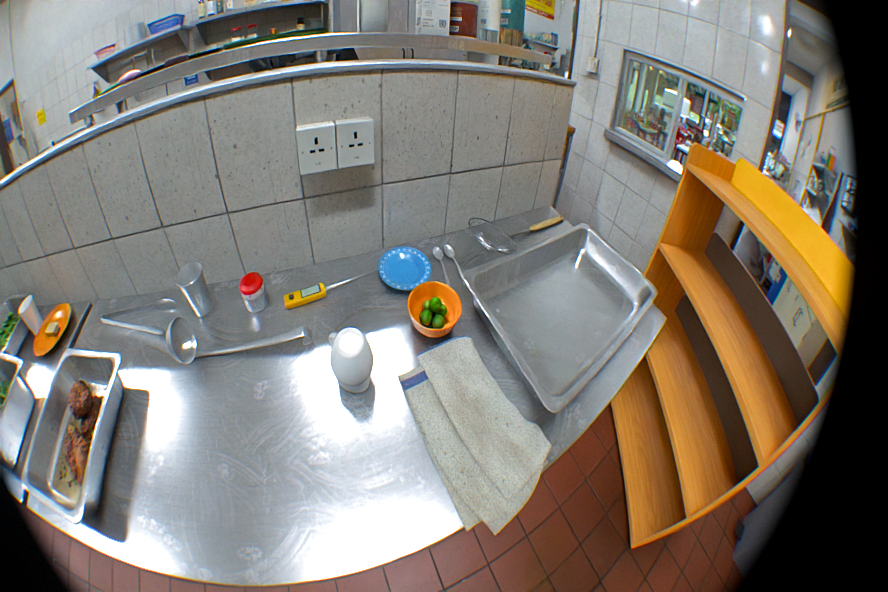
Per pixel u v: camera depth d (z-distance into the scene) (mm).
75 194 330
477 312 577
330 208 646
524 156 813
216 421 335
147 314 464
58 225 314
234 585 146
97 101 360
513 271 634
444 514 272
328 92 534
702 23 653
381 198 687
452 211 792
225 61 499
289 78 491
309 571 194
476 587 526
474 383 429
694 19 694
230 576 154
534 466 302
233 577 155
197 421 322
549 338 507
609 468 773
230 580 149
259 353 463
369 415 396
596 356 449
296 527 240
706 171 666
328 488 295
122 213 420
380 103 585
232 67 2155
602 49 1384
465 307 589
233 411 359
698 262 748
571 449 910
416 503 286
